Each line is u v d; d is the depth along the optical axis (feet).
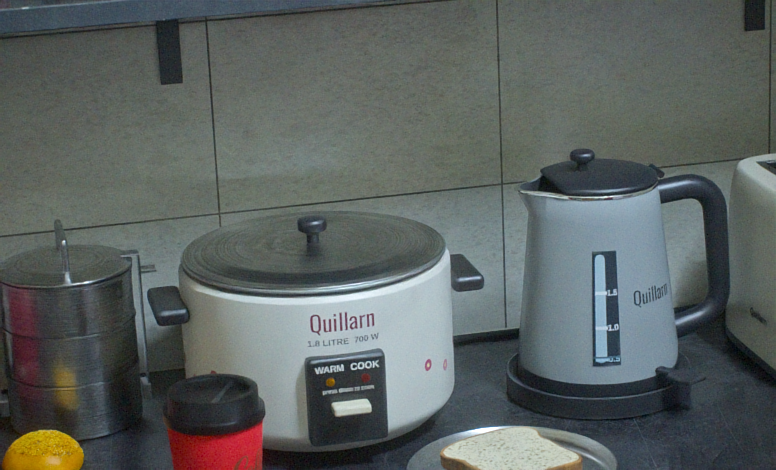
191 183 7.038
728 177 7.481
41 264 6.602
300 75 7.020
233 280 6.235
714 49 7.333
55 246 6.822
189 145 7.000
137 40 6.863
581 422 6.573
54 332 6.486
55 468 6.246
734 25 7.325
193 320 6.365
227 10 6.118
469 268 6.603
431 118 7.166
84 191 6.962
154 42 6.877
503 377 6.978
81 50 6.830
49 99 6.851
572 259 6.525
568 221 6.509
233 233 6.648
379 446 6.457
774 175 6.879
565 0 7.159
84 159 6.932
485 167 7.260
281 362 6.195
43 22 6.006
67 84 6.850
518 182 7.304
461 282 6.523
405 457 6.366
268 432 6.276
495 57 7.158
